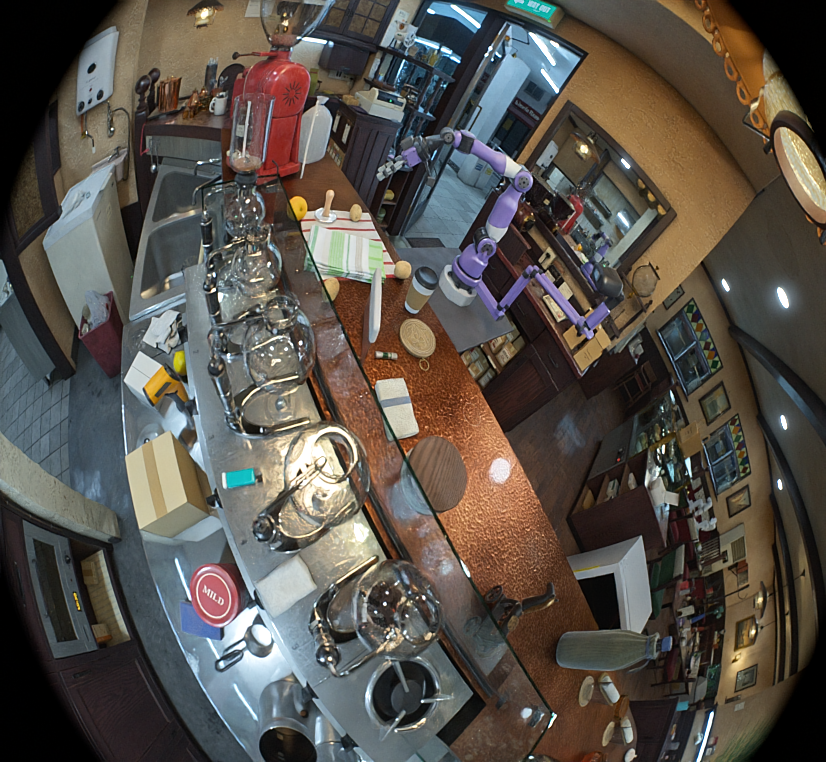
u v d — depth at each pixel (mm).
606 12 365
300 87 503
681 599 1648
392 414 532
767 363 985
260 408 441
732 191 453
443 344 718
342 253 667
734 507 2291
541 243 1530
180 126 626
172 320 539
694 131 494
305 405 489
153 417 458
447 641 400
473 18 1938
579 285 1425
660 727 651
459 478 438
